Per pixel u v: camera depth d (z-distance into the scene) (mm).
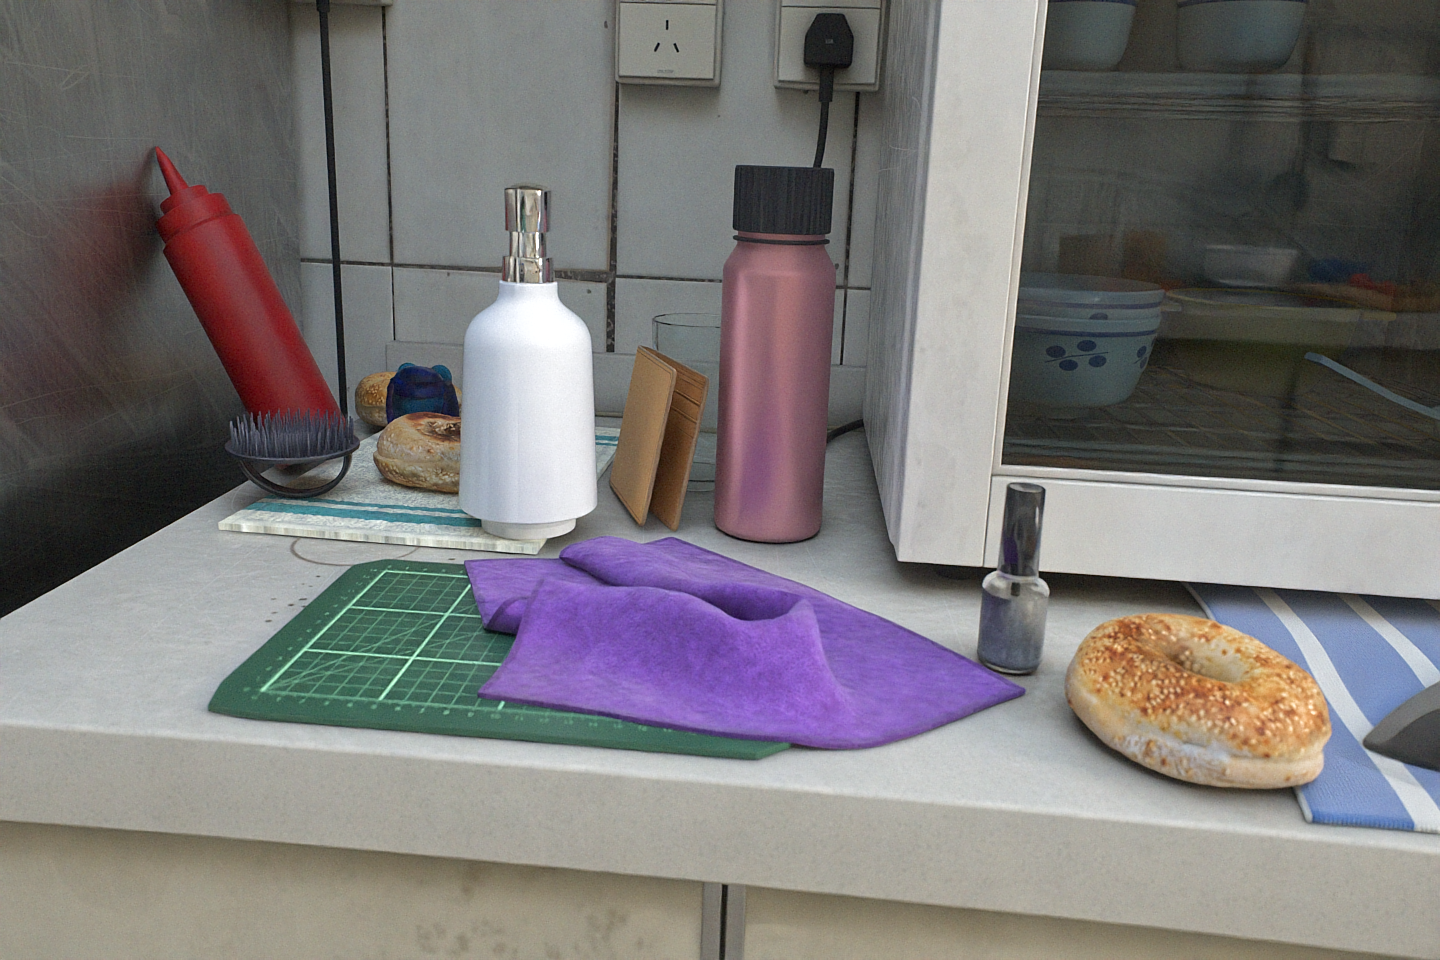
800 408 654
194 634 520
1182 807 411
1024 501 496
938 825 410
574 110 950
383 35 953
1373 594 575
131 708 451
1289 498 568
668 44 900
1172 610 596
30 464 647
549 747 433
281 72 926
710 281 972
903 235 636
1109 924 434
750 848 420
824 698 453
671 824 421
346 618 535
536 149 960
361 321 1009
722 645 469
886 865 416
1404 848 395
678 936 454
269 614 545
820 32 864
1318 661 536
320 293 1007
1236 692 421
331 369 1022
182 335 797
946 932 442
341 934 469
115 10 706
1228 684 430
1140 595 616
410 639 514
